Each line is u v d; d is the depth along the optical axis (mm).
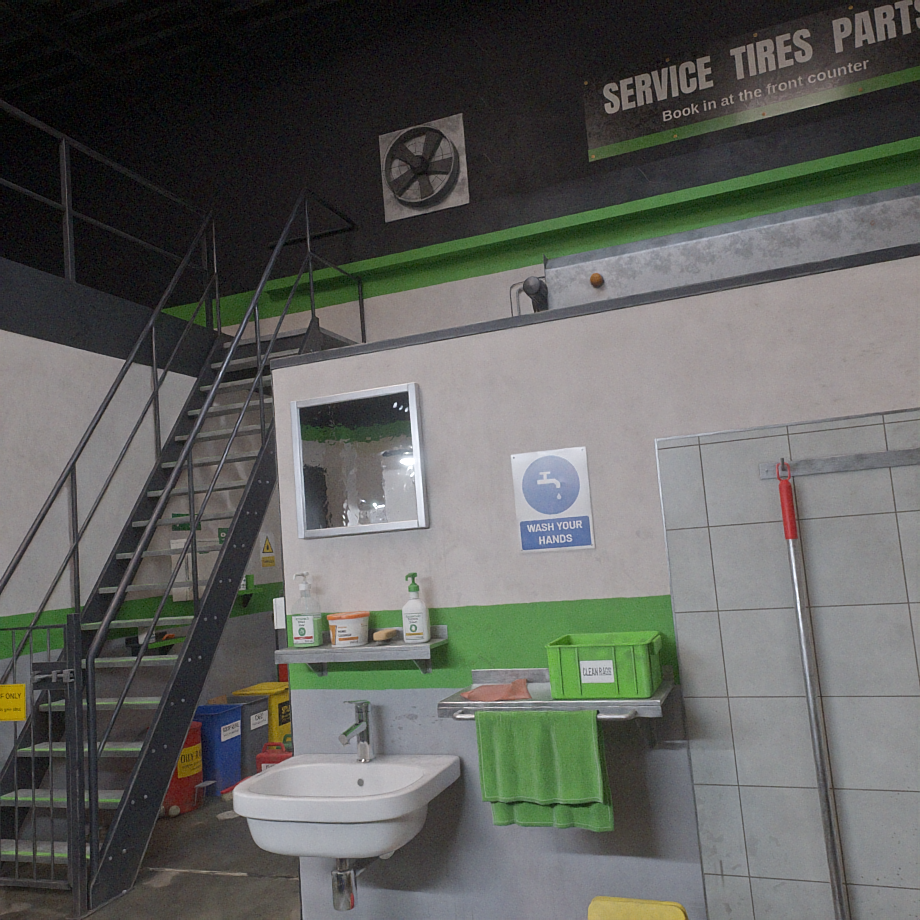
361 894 2284
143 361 5482
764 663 1954
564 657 1895
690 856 1992
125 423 5272
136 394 5392
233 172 7264
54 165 8000
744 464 1998
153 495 5291
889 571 1876
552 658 1904
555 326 2195
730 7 5852
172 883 3830
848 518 1911
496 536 2214
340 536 2380
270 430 5260
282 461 2464
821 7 5641
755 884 1932
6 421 4464
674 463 2056
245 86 7276
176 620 4476
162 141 7560
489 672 2192
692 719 2002
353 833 1898
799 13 5688
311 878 2340
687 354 2070
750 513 1986
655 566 2063
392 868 2257
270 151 7141
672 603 2035
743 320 2028
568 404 2168
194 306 7320
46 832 4427
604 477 2122
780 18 5729
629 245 5628
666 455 2064
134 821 3865
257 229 7138
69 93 7989
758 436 1991
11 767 4217
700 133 5863
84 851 3591
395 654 2154
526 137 6324
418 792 1934
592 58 6181
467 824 2191
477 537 2233
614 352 2135
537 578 2167
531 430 2199
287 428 2466
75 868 3564
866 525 1898
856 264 1945
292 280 6815
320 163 6957
